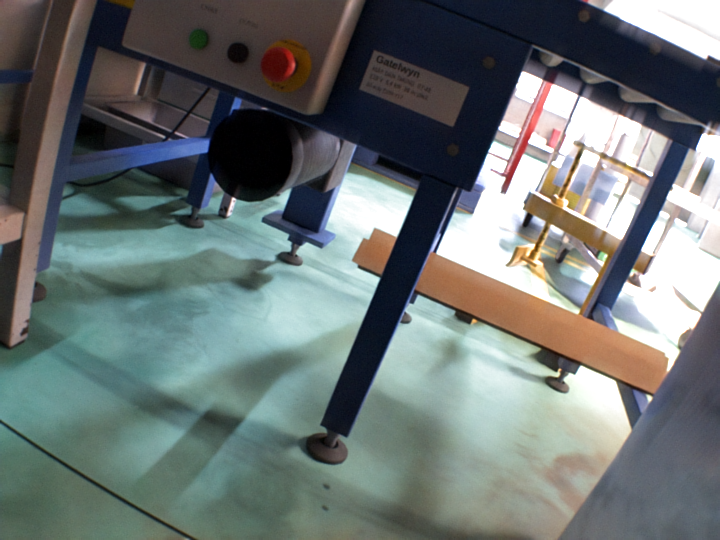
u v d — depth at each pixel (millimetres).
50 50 643
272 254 1495
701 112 639
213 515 671
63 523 564
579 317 1013
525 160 7128
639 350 1000
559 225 1536
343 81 714
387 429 982
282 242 1597
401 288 762
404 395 1105
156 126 1633
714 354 399
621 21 634
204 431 806
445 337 1420
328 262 1588
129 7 744
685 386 419
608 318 1216
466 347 1411
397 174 2974
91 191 1420
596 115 8043
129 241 1254
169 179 1693
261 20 655
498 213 3161
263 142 905
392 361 1212
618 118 2389
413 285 758
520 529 849
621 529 425
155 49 689
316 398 991
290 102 672
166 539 608
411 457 932
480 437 1061
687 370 423
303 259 1542
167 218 1451
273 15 651
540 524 876
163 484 683
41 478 605
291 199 1434
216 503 691
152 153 1123
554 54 666
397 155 723
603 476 476
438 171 718
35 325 856
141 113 1865
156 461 714
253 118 899
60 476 622
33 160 685
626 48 641
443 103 696
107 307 989
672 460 402
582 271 2653
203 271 1263
